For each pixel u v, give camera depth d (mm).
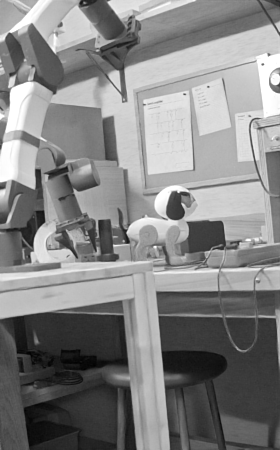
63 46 2150
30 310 928
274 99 1598
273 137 1585
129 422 2256
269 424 1992
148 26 1980
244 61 1951
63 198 1530
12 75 1203
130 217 2337
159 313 1434
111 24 1373
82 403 2584
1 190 1130
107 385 2478
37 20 1184
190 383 1562
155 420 1043
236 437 2081
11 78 1202
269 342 1978
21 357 2127
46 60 1172
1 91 2654
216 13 1897
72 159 2158
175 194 1548
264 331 1989
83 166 1513
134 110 2291
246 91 1961
